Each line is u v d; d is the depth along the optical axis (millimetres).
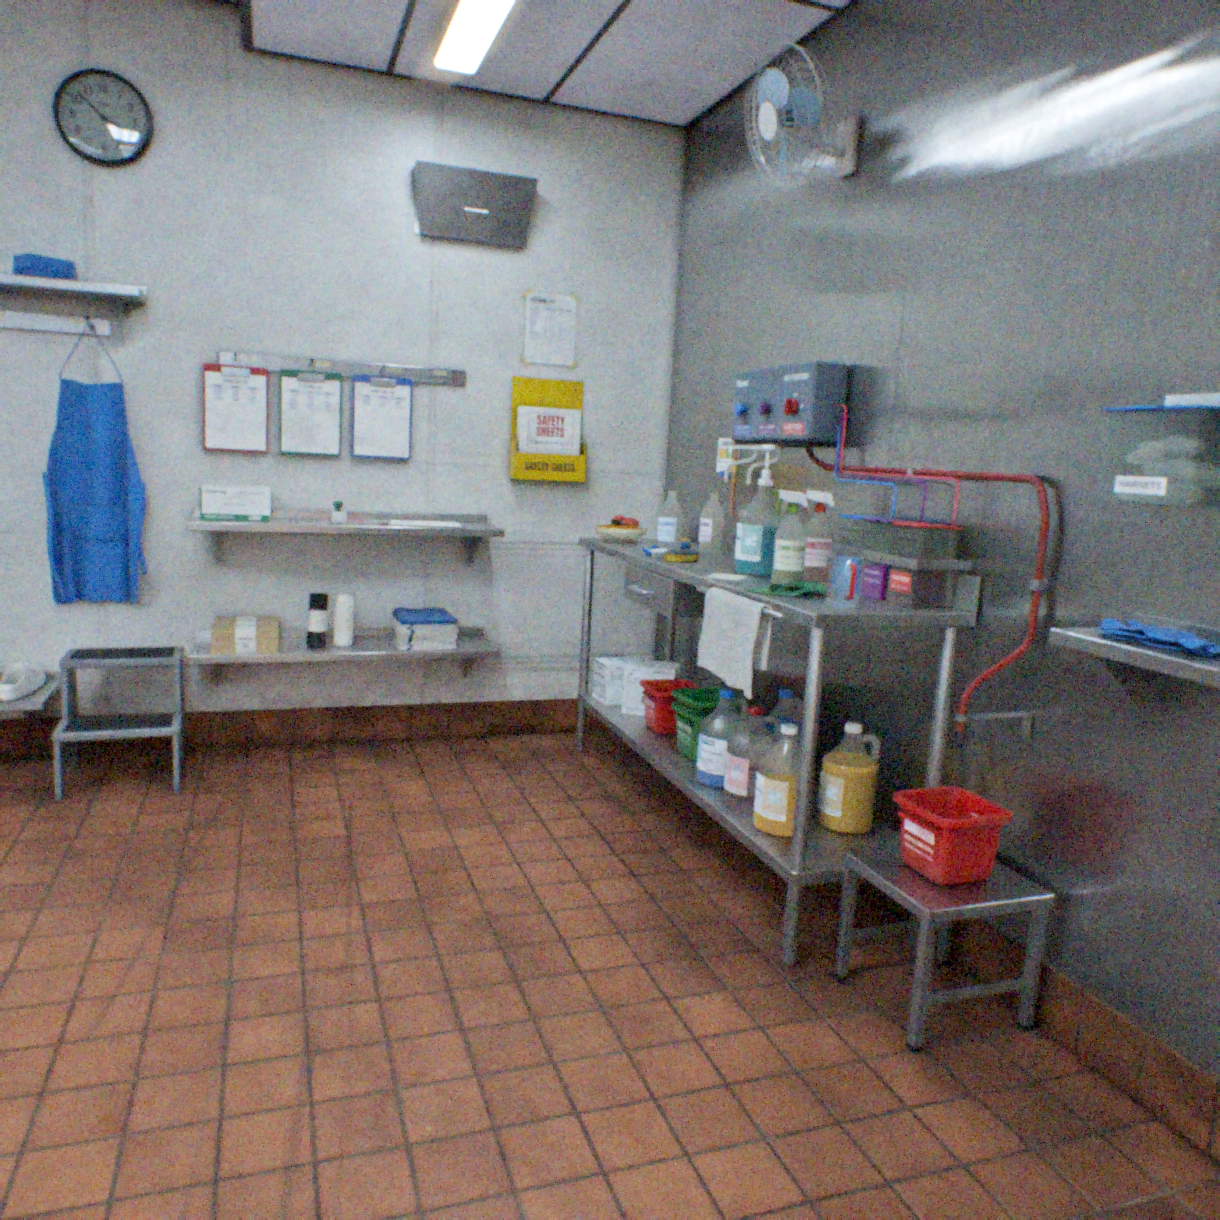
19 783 3339
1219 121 1771
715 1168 1698
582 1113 1821
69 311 3408
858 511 2864
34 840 2888
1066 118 2111
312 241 3631
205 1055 1932
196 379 3579
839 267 2954
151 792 3321
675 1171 1686
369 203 3674
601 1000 2202
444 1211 1571
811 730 2293
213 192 3494
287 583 3809
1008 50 2276
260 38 3357
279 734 3891
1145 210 1921
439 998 2175
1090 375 2052
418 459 3897
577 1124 1791
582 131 3893
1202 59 1803
